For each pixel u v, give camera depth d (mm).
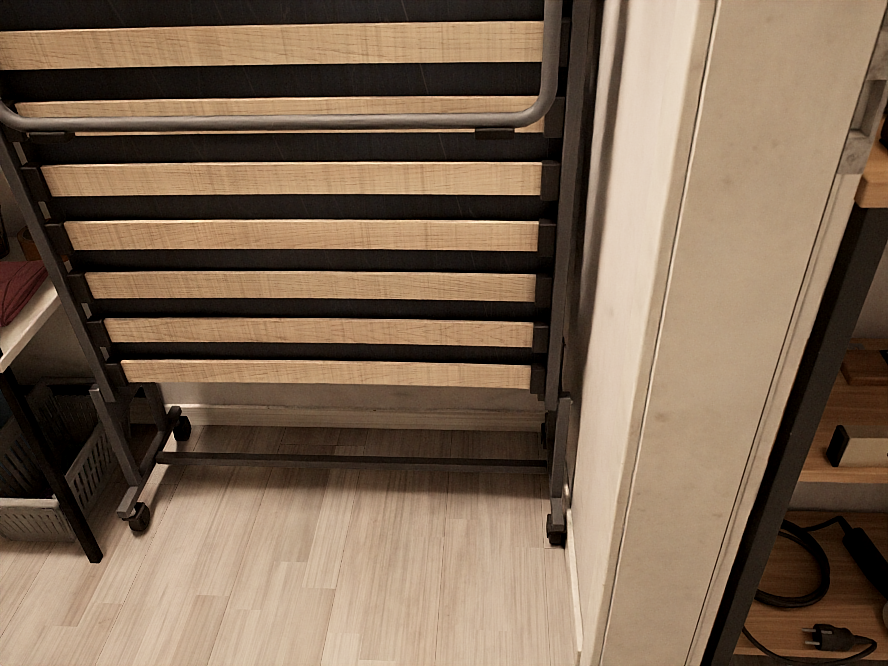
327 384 1640
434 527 1465
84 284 1165
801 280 629
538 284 1109
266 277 1151
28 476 1532
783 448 847
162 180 1053
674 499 802
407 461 1482
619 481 798
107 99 994
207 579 1386
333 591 1356
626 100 865
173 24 925
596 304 1100
